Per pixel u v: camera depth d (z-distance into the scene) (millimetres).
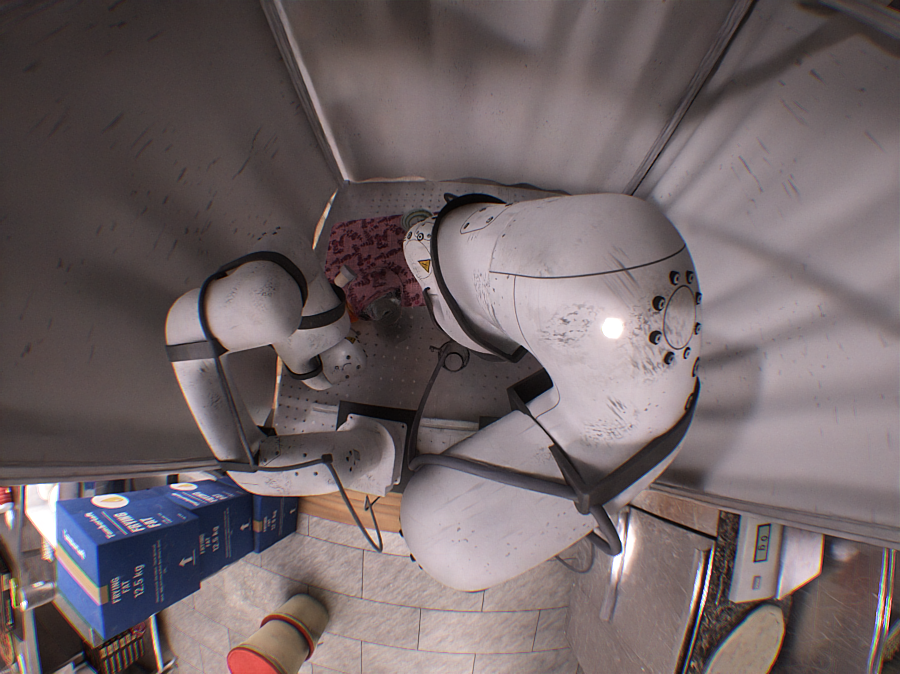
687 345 73
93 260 173
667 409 81
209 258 378
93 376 181
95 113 119
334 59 419
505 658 830
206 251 369
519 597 957
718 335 390
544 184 760
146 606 268
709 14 190
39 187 89
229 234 424
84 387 169
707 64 263
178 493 604
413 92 522
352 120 591
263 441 286
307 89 491
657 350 72
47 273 116
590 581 747
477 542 92
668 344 71
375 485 441
